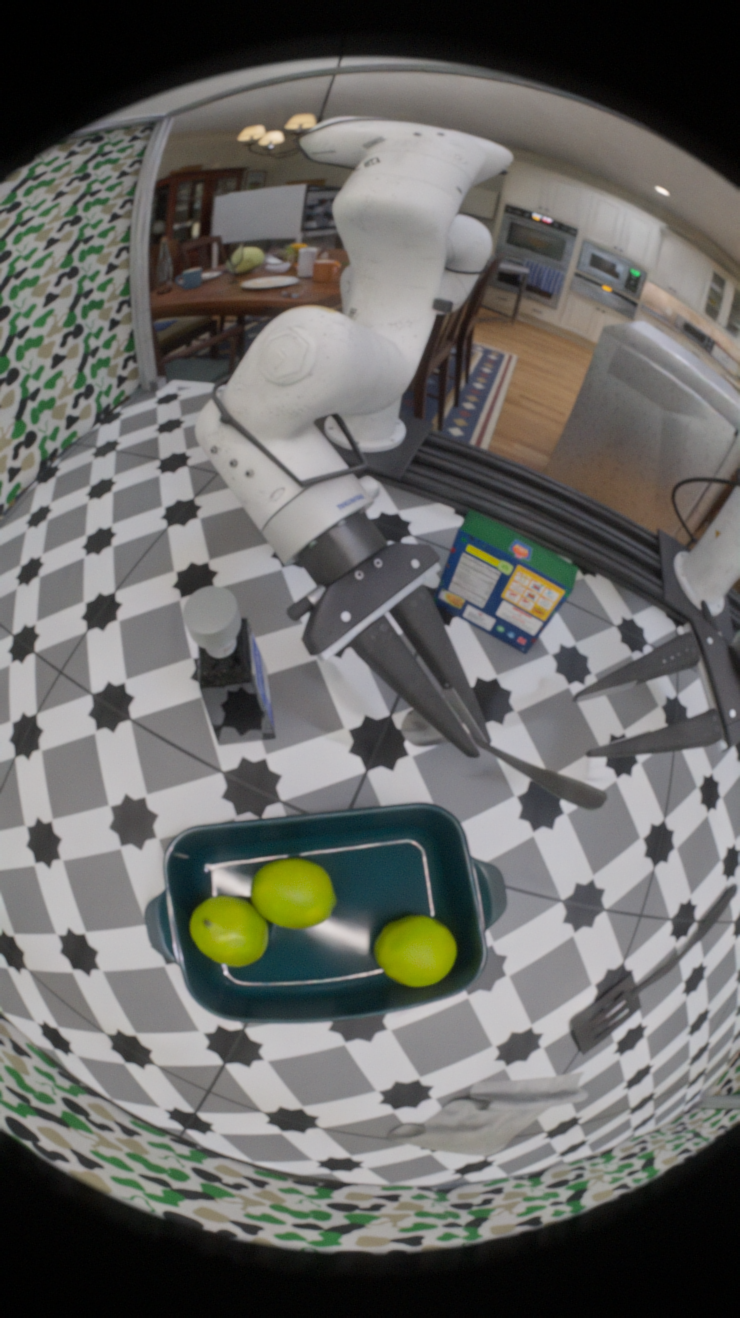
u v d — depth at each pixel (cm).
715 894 37.4
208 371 124.5
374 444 62.2
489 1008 32.2
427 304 25.5
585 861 40.7
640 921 36.7
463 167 11.4
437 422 187.9
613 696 50.9
